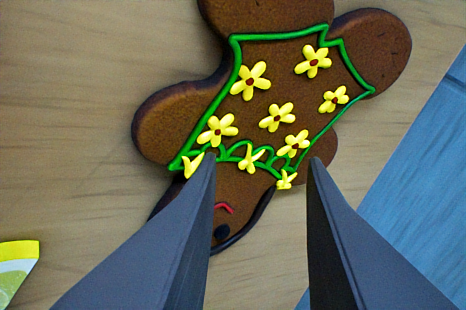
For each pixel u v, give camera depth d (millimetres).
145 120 141
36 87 125
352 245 97
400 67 190
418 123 294
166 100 141
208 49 144
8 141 130
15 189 141
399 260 93
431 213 287
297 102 171
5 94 122
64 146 140
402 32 176
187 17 134
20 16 112
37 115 130
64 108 132
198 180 121
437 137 283
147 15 127
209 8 128
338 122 205
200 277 120
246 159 174
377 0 169
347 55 168
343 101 182
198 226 111
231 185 182
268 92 160
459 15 200
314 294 122
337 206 110
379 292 84
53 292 179
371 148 233
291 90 165
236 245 226
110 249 181
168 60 140
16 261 152
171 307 87
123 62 133
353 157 230
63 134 138
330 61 164
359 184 251
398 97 216
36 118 130
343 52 164
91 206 161
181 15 132
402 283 87
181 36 137
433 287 86
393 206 309
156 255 92
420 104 230
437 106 283
